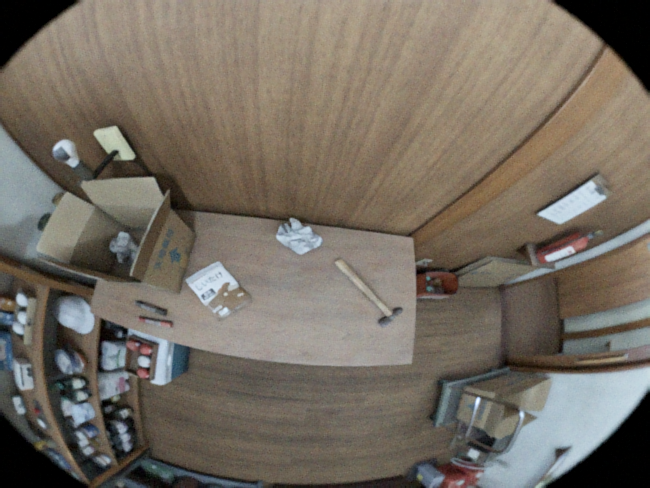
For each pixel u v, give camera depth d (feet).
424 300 5.075
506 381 3.022
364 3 0.412
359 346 2.214
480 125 1.121
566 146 0.917
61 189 2.194
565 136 0.803
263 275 2.483
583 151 0.845
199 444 2.544
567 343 4.189
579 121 0.591
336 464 2.633
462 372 4.162
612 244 1.844
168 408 2.976
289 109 1.284
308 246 2.528
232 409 3.308
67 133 1.132
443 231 2.807
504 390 2.505
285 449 2.847
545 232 2.397
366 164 1.807
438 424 2.938
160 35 0.508
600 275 3.594
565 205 1.585
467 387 3.336
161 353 2.799
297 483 2.101
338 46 0.752
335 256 2.702
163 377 2.592
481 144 1.296
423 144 1.459
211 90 1.080
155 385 3.232
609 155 0.655
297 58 0.857
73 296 2.338
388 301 2.504
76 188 2.307
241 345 2.074
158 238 1.740
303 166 1.921
